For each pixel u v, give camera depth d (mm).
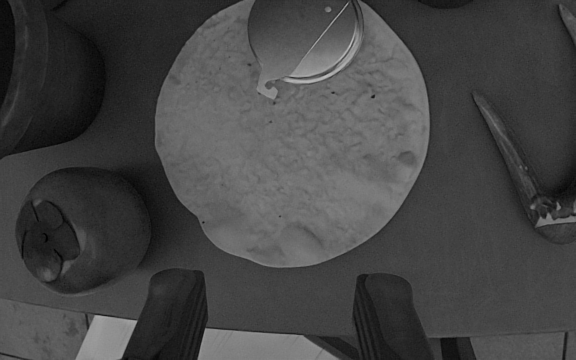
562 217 240
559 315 261
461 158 271
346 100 282
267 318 300
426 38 271
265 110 291
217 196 302
